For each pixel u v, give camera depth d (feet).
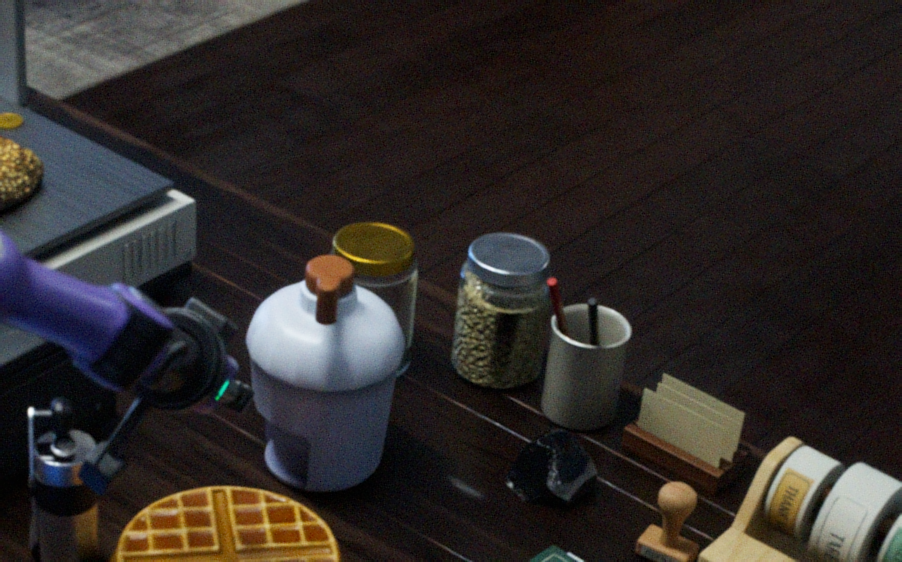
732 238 12.711
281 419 5.055
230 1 14.920
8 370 4.877
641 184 13.180
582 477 5.281
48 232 5.433
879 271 12.570
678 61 14.860
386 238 5.536
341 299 4.939
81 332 3.573
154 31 14.362
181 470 5.256
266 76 13.952
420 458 5.403
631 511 5.306
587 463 5.287
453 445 5.467
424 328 5.931
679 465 5.421
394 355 5.018
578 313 5.554
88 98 13.431
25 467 5.116
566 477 5.267
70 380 5.093
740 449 5.464
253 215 6.378
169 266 5.837
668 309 11.918
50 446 4.672
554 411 5.566
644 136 13.766
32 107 6.071
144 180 5.718
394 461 5.381
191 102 13.517
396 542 5.102
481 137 13.499
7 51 5.944
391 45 14.573
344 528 5.127
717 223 12.852
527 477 5.307
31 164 5.570
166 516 4.904
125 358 3.665
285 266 6.141
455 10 15.212
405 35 14.742
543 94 14.147
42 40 14.085
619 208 12.878
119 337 3.648
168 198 5.777
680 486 5.011
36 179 5.582
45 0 14.652
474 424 5.557
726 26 15.509
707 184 13.280
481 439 5.502
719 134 13.918
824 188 13.419
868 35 15.689
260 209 6.413
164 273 5.856
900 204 13.354
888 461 10.866
